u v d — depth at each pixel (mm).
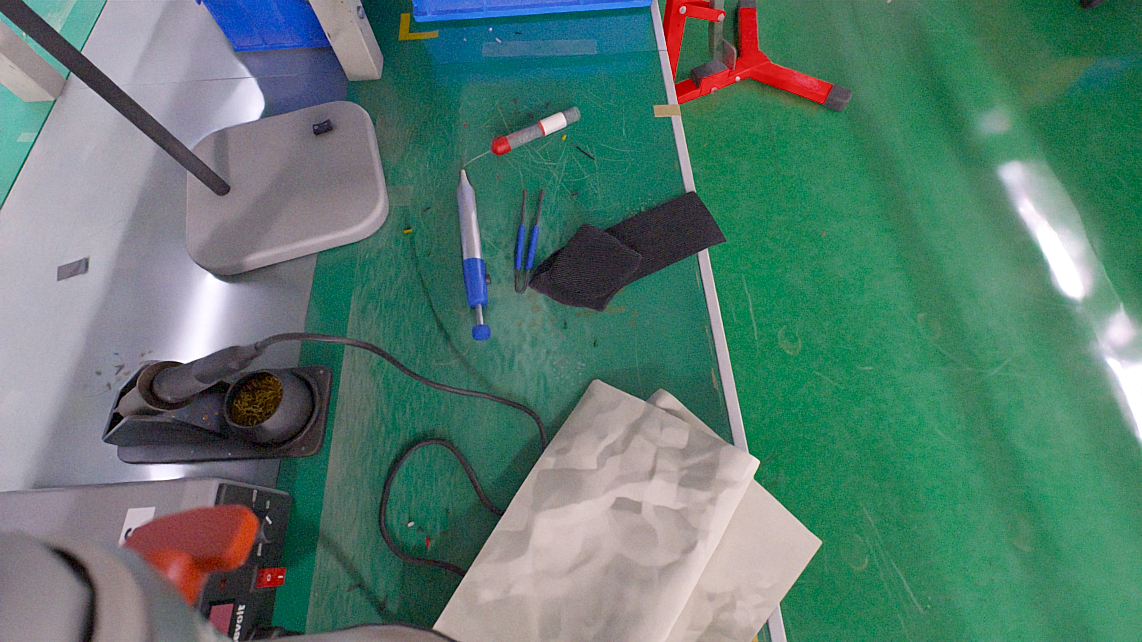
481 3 638
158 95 613
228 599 323
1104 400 1228
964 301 1348
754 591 373
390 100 598
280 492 396
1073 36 1760
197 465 426
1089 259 1391
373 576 386
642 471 392
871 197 1497
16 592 76
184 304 491
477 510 404
